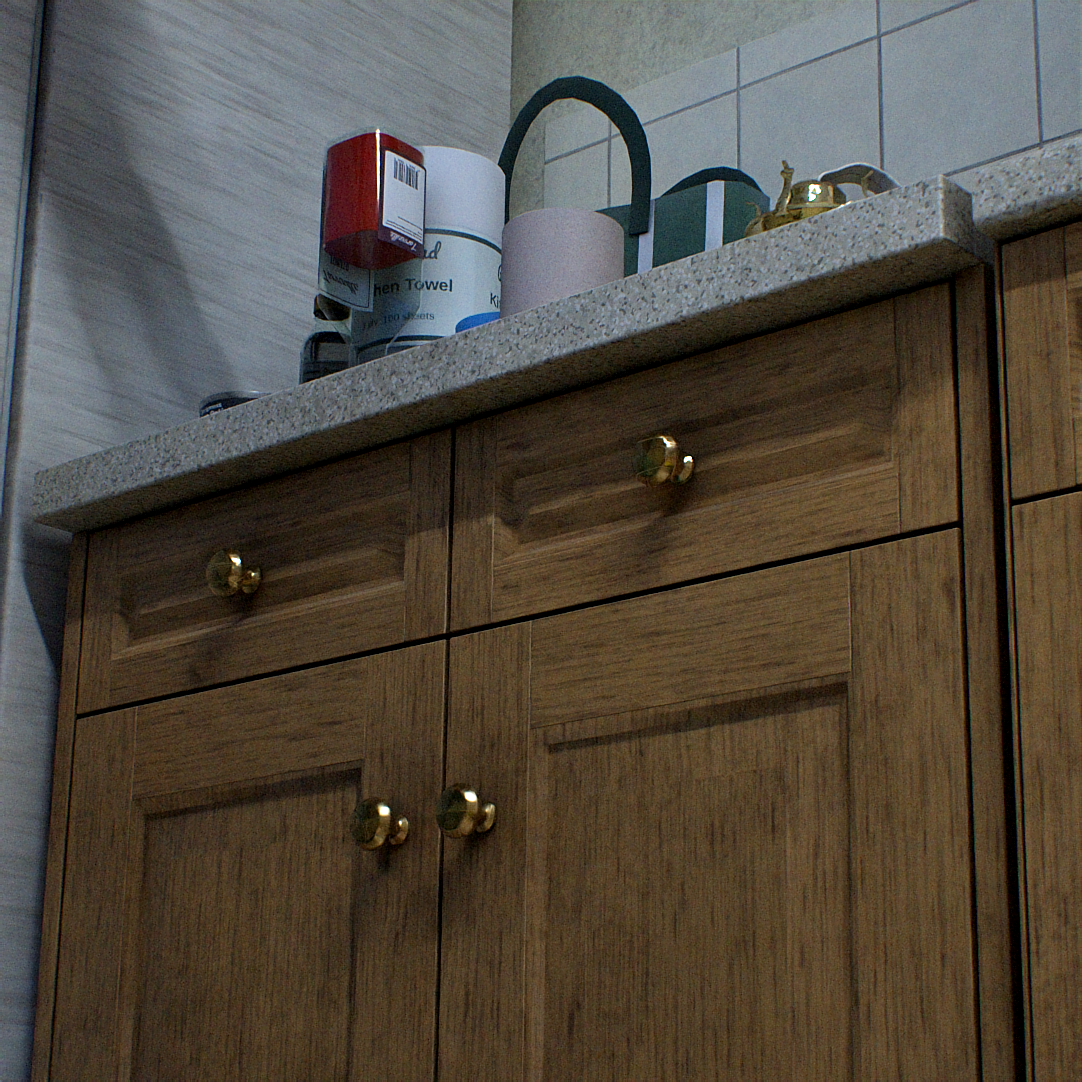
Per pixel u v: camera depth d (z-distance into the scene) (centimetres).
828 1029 129.3
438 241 176.8
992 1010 122.2
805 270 136.2
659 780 140.5
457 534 156.2
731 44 227.7
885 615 132.1
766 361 141.9
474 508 155.7
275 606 168.0
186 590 174.0
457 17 235.7
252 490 171.3
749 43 224.9
